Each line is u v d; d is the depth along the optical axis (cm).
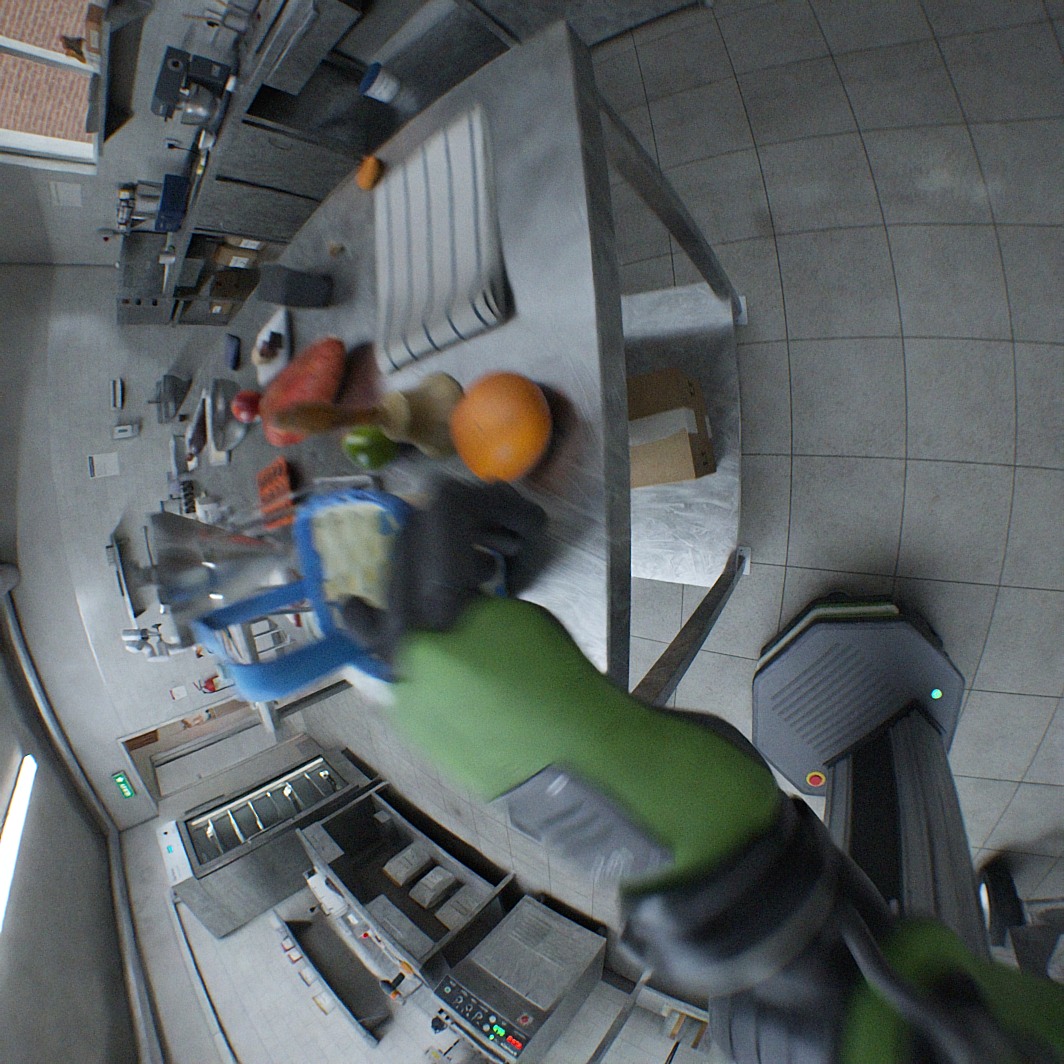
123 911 142.5
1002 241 46.7
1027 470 55.5
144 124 104.8
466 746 9.1
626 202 103.1
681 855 7.3
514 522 15.2
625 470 30.8
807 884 6.1
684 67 77.9
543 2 68.4
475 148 27.9
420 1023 139.7
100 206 144.4
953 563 70.7
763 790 7.9
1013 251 45.7
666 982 151.8
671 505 95.9
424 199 33.0
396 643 10.1
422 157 31.9
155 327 264.5
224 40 81.0
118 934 131.8
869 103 53.9
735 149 79.9
